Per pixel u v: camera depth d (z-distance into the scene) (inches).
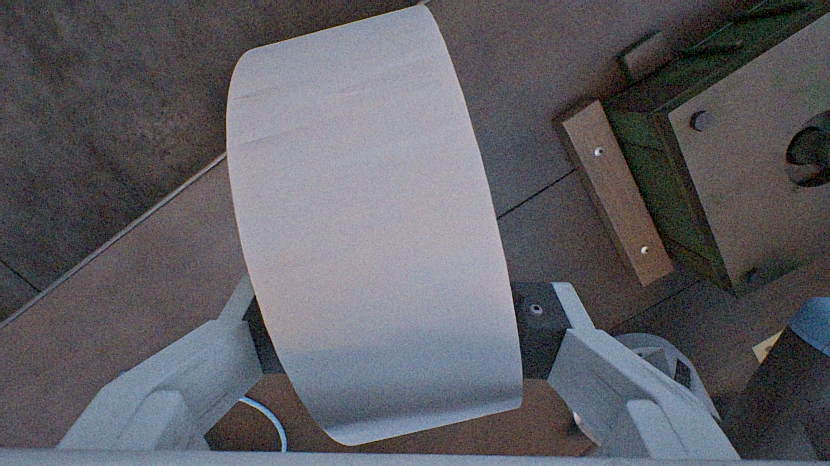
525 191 12.36
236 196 2.48
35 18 37.95
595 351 2.87
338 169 2.46
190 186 11.67
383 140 2.47
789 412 8.26
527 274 13.52
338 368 2.64
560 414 16.14
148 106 41.53
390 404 2.90
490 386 2.92
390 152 2.45
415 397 2.88
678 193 9.86
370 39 2.91
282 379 14.60
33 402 14.31
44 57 39.24
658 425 2.35
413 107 2.51
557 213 12.71
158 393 2.39
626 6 10.54
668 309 14.44
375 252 2.43
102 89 40.65
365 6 39.24
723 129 8.52
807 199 9.29
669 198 10.44
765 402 8.81
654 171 10.32
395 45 2.79
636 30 10.78
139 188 44.75
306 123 2.57
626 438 2.44
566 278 13.67
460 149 2.42
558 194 12.47
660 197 10.88
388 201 2.42
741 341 15.24
